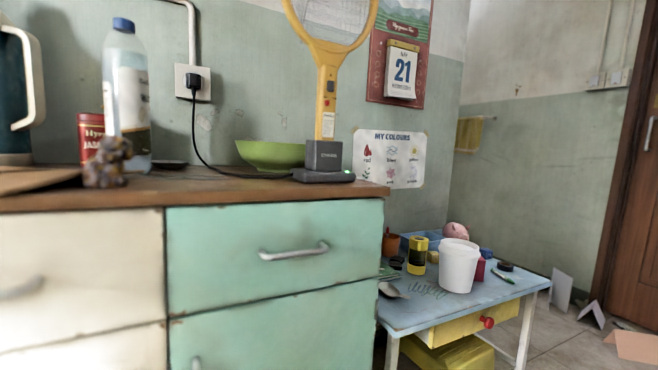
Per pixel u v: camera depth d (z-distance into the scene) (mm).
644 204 1474
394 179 1144
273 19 843
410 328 642
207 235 431
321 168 577
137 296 400
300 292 526
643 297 1484
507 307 853
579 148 1645
